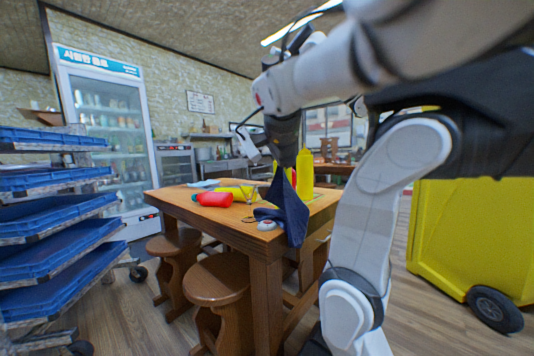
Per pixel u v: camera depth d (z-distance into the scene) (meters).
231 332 0.744
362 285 0.381
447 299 1.135
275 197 0.606
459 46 0.127
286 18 2.265
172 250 1.017
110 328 1.044
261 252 0.530
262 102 0.333
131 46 2.447
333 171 2.588
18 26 2.194
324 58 0.190
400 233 2.014
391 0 0.101
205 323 0.880
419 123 0.269
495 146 0.248
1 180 0.700
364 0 0.113
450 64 0.140
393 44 0.128
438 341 0.896
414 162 0.279
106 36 2.254
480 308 0.980
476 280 1.019
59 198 1.237
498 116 0.237
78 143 1.008
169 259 1.034
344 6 0.135
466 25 0.114
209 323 0.896
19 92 3.211
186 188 1.335
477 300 0.989
